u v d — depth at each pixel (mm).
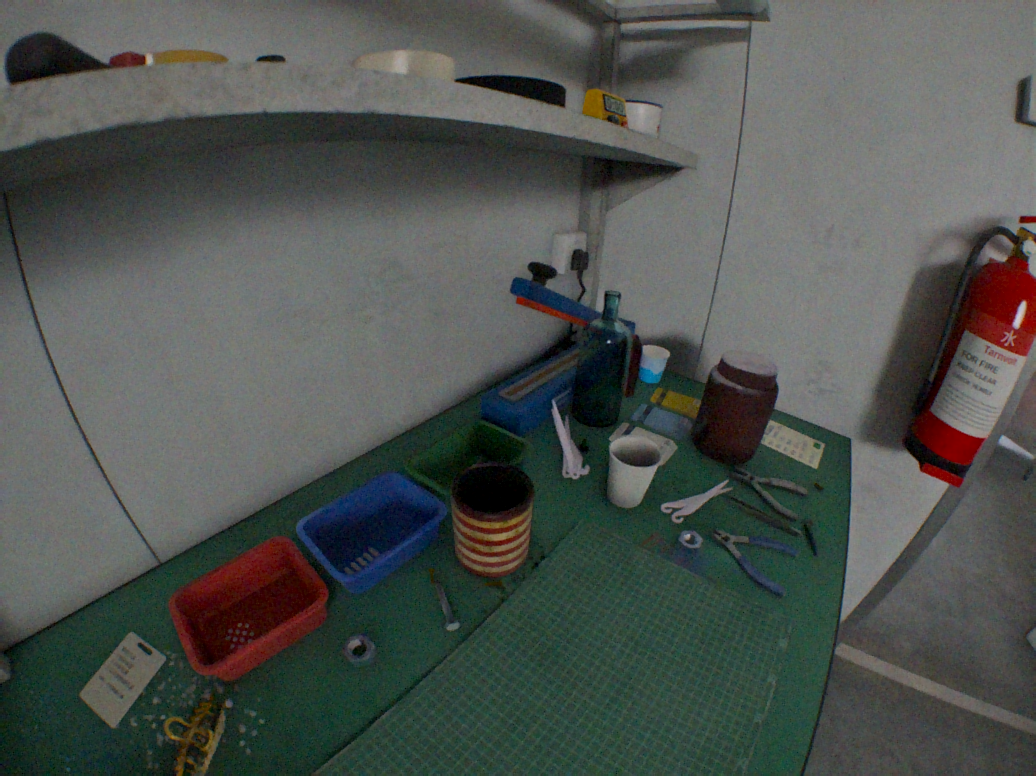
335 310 527
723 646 370
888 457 712
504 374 890
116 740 215
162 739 235
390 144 492
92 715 225
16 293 223
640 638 387
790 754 257
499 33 539
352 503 503
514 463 570
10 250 207
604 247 1001
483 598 434
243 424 470
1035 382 1465
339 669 343
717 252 830
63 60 97
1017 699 584
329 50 373
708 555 487
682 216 848
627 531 527
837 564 453
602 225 894
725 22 604
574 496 586
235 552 450
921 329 597
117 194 273
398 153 508
